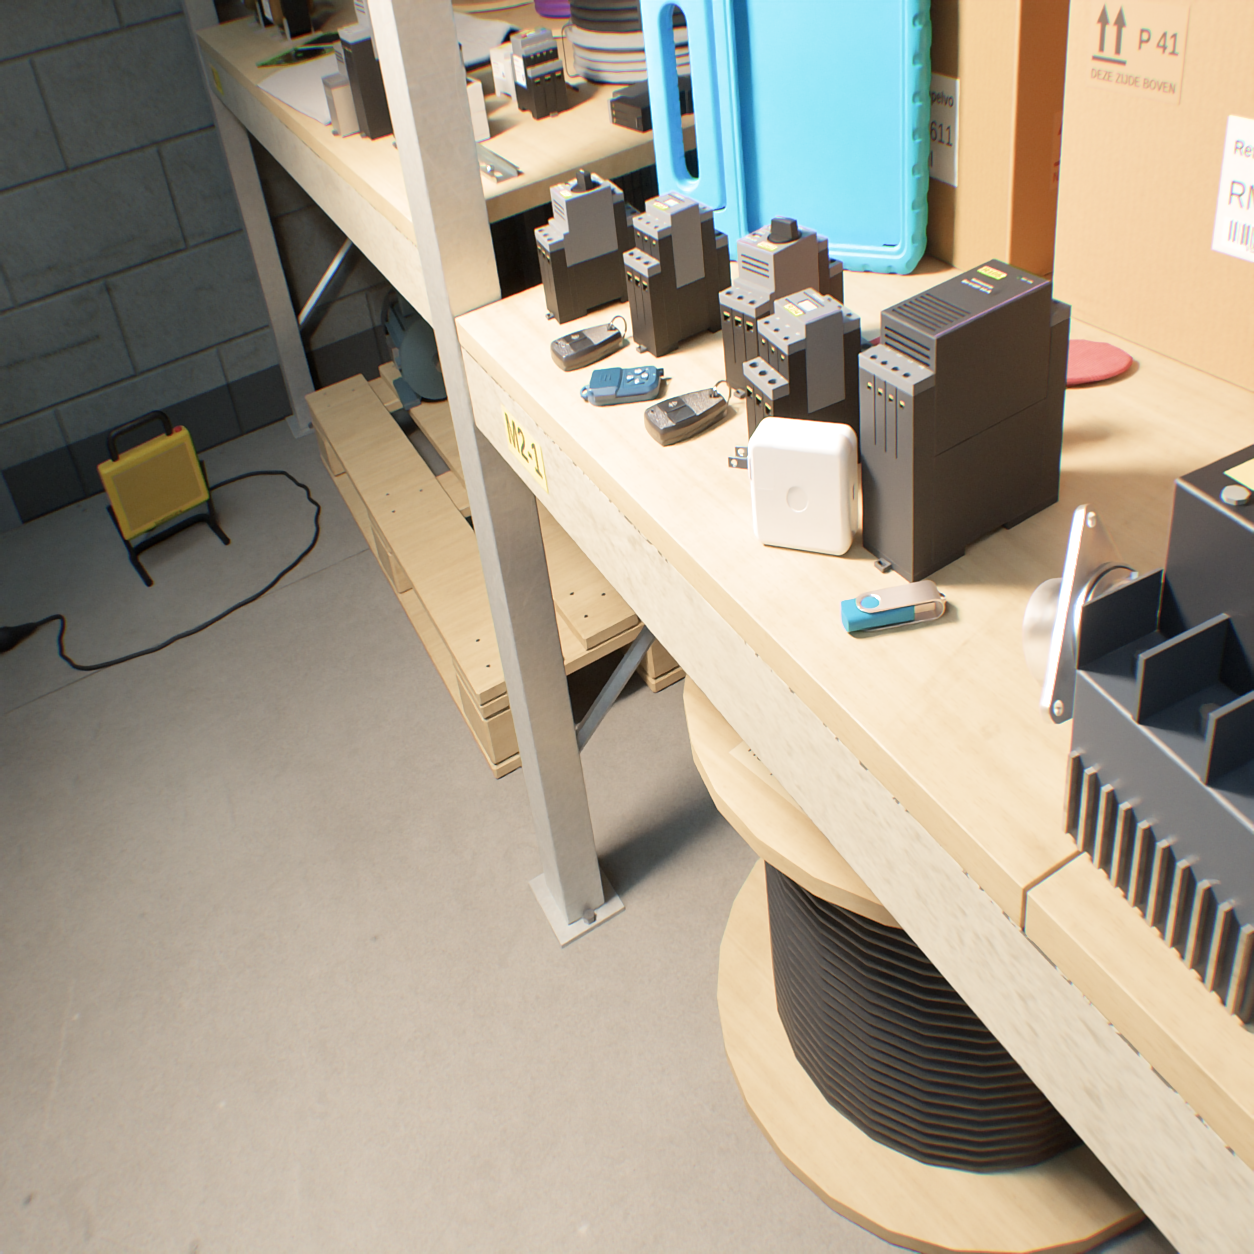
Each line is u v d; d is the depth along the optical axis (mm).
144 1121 1411
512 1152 1301
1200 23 738
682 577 778
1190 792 437
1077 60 834
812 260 875
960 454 665
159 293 2661
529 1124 1324
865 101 987
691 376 947
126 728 2029
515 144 1330
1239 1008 442
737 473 818
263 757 1906
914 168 977
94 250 2563
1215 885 437
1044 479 713
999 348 650
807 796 696
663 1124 1297
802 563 722
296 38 2116
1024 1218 1135
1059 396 691
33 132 2425
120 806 1870
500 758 1759
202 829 1796
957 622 654
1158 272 826
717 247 973
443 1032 1439
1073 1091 522
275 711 1996
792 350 742
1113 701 469
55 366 2611
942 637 646
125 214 2566
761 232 885
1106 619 481
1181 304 816
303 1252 1252
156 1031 1512
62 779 1948
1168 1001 456
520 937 1533
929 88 986
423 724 1904
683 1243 1194
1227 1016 447
